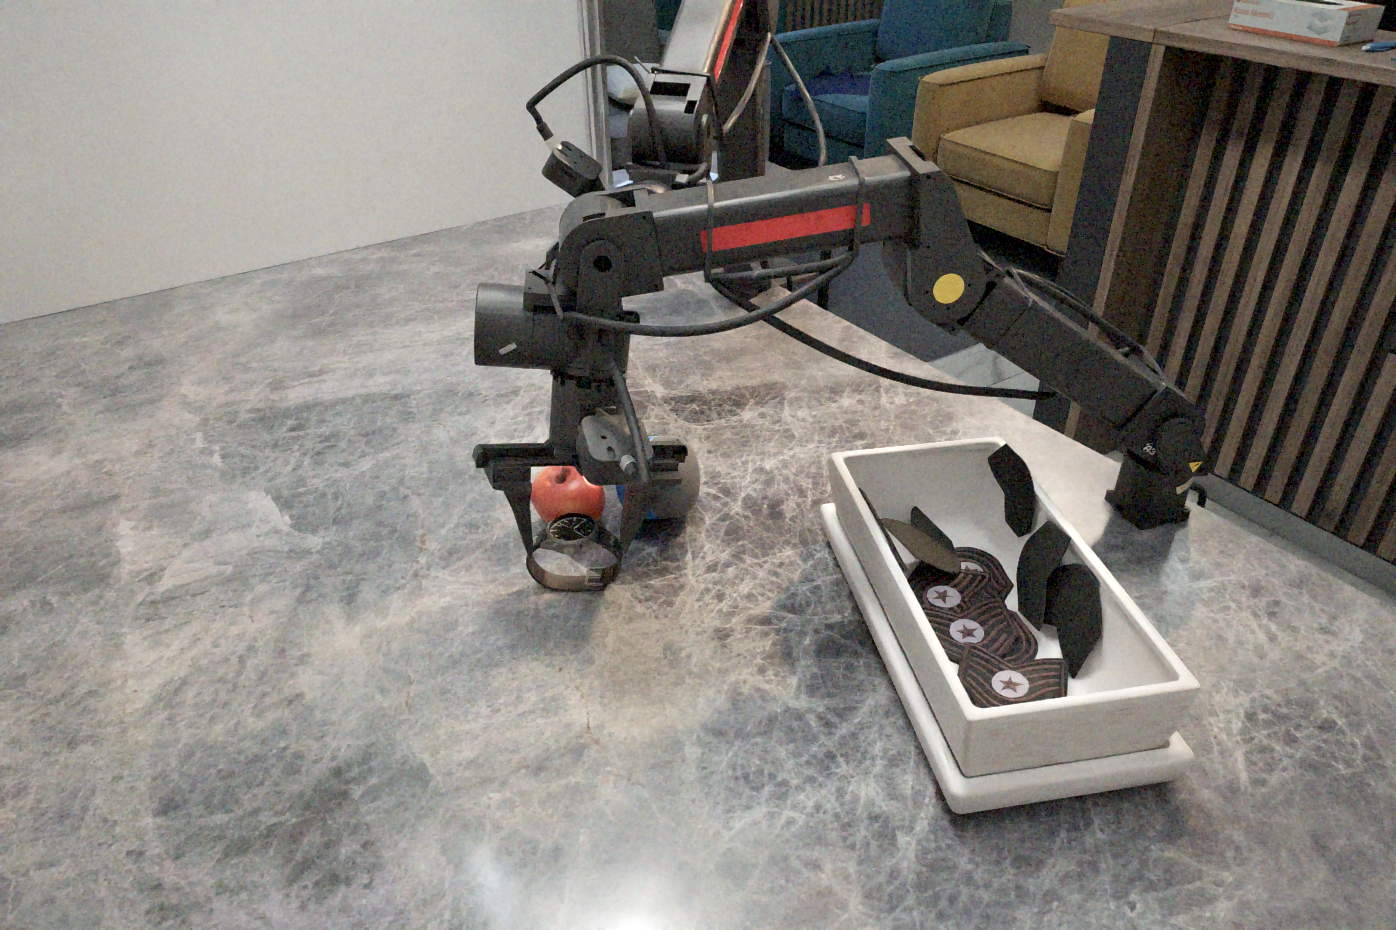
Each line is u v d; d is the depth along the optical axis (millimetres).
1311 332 2064
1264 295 2134
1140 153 2077
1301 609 809
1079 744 626
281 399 1101
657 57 4138
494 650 771
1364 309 1977
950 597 792
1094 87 3562
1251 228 2101
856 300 3405
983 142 3471
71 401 1098
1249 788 661
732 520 912
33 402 1096
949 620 769
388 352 1196
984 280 727
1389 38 1868
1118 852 621
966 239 707
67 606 815
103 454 1007
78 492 951
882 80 3719
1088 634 710
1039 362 791
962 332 3198
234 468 985
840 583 837
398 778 669
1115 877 606
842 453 836
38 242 1245
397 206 1489
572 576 841
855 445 1019
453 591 829
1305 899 594
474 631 789
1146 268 2296
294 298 1329
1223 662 759
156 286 1347
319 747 691
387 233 1499
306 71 1334
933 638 649
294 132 1360
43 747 692
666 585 835
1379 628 790
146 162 1274
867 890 599
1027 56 3787
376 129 1421
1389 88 1803
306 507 930
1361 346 1983
